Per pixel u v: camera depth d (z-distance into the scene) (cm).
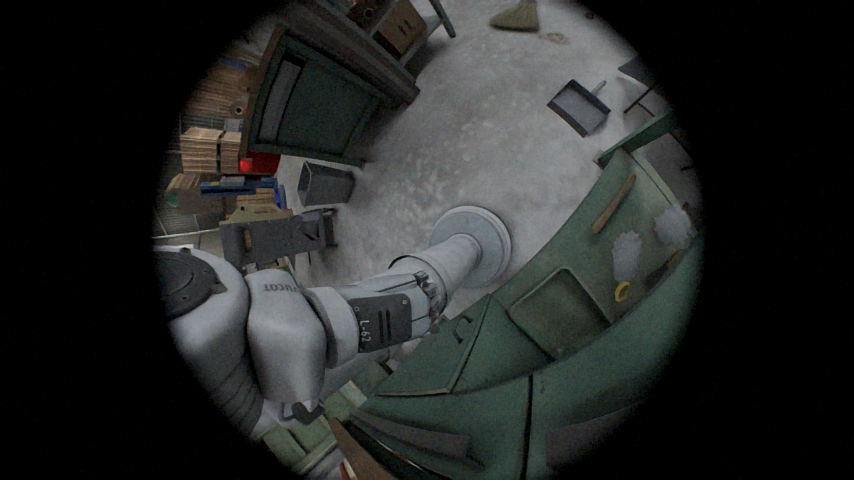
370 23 36.5
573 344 38.9
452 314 88.1
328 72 45.8
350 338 5.5
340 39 29.8
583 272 38.5
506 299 54.0
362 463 6.9
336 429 18.0
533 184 59.7
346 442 12.2
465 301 83.0
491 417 9.8
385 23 38.6
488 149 67.1
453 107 71.2
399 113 88.6
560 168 52.0
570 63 33.9
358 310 7.0
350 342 5.4
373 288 8.7
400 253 101.2
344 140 86.5
